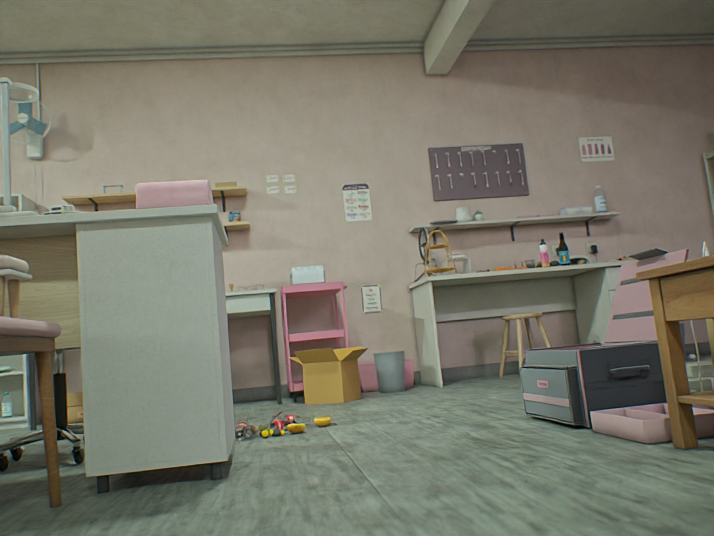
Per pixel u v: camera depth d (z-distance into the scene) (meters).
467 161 5.320
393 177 5.232
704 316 1.502
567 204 5.399
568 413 2.117
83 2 4.345
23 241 1.937
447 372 5.069
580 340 5.212
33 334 1.546
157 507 1.516
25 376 4.400
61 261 1.943
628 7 5.123
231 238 4.993
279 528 1.233
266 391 4.868
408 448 2.021
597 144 5.510
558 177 5.422
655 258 2.389
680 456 1.536
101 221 1.823
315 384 4.040
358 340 5.012
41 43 4.828
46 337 1.646
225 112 5.125
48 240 1.947
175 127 5.056
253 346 4.902
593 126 5.530
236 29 4.892
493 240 5.270
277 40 5.123
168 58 5.105
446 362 5.079
